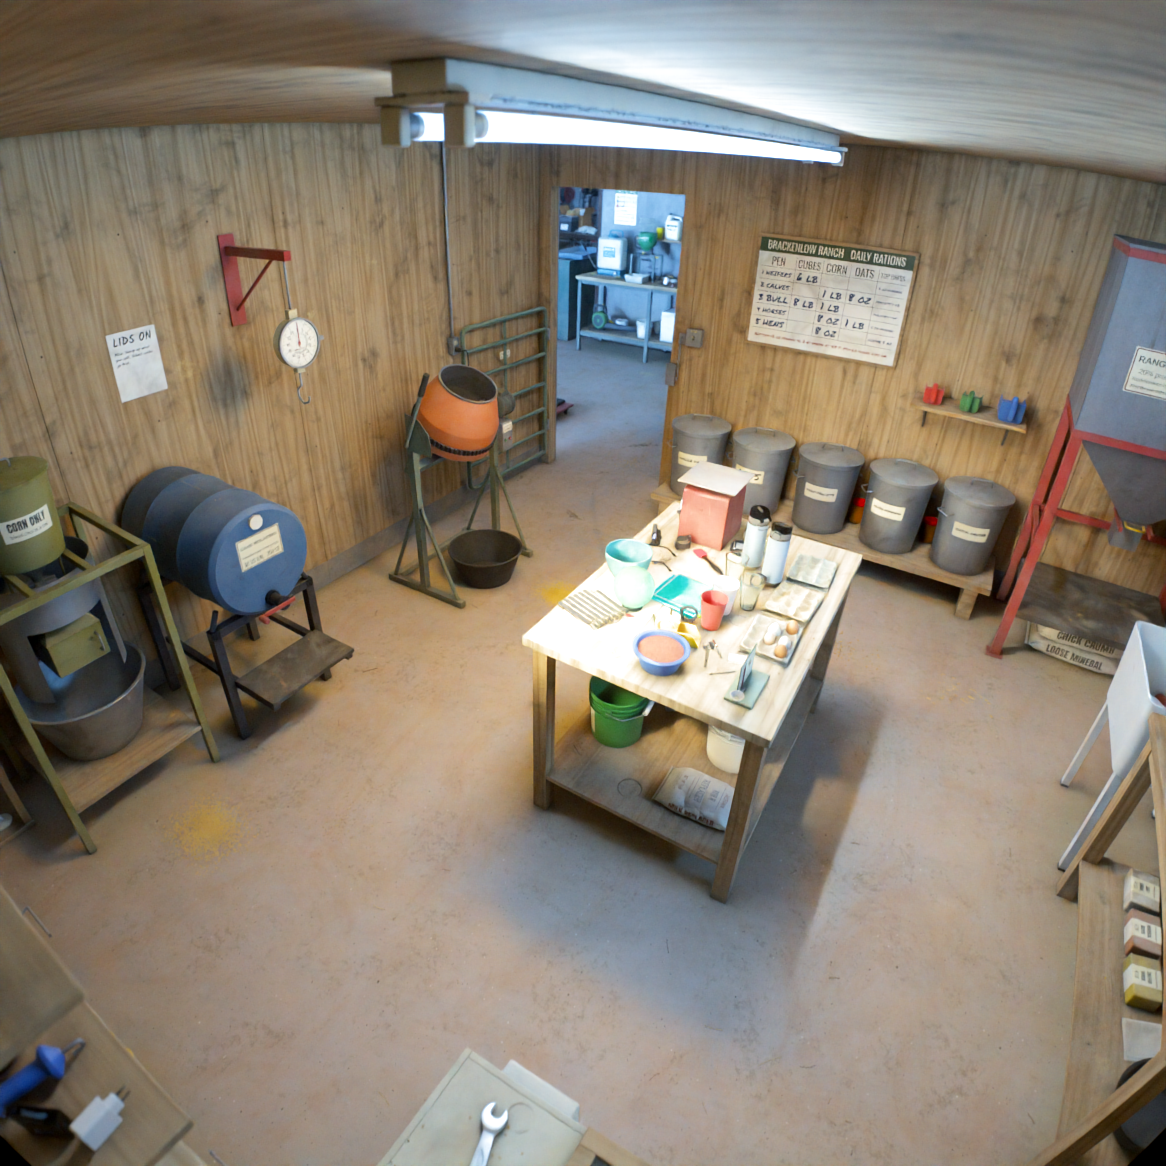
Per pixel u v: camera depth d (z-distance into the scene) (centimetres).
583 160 446.3
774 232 404.9
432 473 463.1
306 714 317.0
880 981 217.1
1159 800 177.1
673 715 295.9
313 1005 205.8
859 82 97.1
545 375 524.8
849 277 392.0
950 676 353.2
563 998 212.4
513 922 234.6
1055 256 334.0
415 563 425.0
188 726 276.8
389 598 399.1
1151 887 212.4
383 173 355.5
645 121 153.5
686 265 441.6
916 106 122.8
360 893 241.2
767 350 437.7
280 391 343.0
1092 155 185.0
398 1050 196.0
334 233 341.6
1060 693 342.2
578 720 291.6
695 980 218.4
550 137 112.8
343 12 59.1
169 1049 189.1
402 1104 182.9
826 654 310.3
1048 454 370.4
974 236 350.7
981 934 230.4
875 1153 172.3
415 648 360.9
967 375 382.2
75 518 264.2
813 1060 196.0
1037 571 388.4
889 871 254.0
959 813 277.3
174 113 187.6
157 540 271.8
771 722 203.4
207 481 285.4
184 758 290.0
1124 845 260.3
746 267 422.4
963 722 323.9
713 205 416.4
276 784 281.3
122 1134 76.9
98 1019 89.9
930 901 242.6
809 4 50.7
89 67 78.2
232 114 213.2
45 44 57.0
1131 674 236.8
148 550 237.0
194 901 233.2
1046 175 320.5
